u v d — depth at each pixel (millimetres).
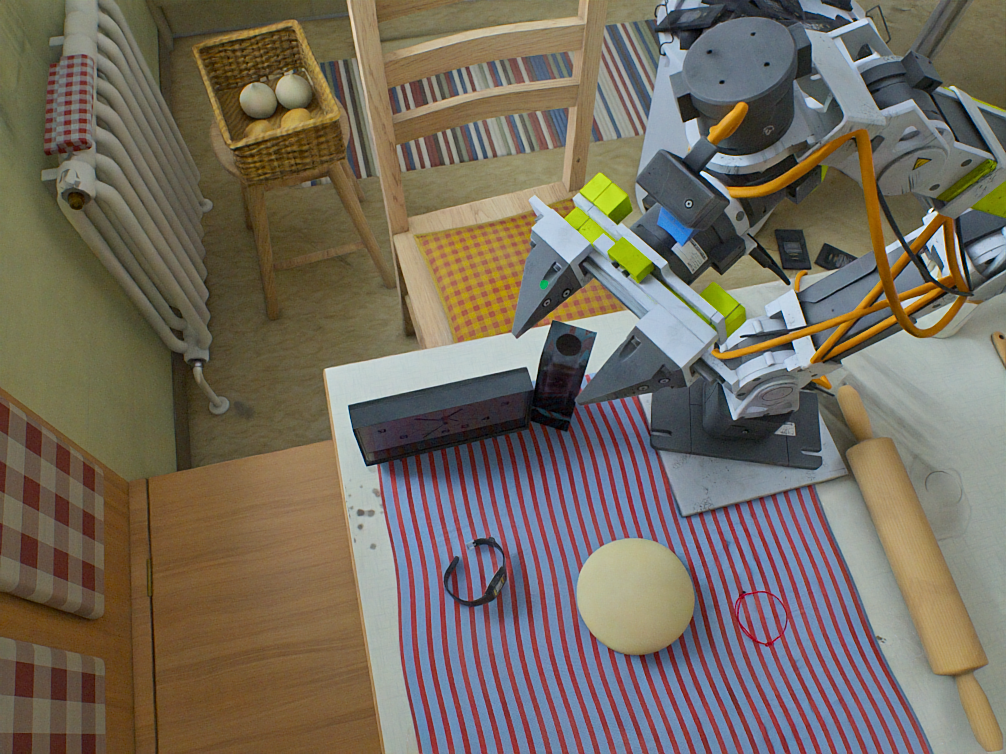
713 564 822
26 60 1199
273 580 1113
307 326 1812
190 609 1088
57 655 815
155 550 1125
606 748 732
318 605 1099
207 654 1060
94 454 1163
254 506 1164
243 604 1095
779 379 730
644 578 767
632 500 852
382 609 785
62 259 1189
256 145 1342
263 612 1091
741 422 824
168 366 1633
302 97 1488
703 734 742
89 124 1113
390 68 1104
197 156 2047
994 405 933
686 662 773
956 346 972
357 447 868
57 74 1168
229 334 1792
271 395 1722
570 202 1418
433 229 1400
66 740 796
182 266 1506
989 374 954
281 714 1029
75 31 1236
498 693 751
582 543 827
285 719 1026
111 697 965
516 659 767
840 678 772
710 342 439
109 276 1384
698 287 1919
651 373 450
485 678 757
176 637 1069
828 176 2120
